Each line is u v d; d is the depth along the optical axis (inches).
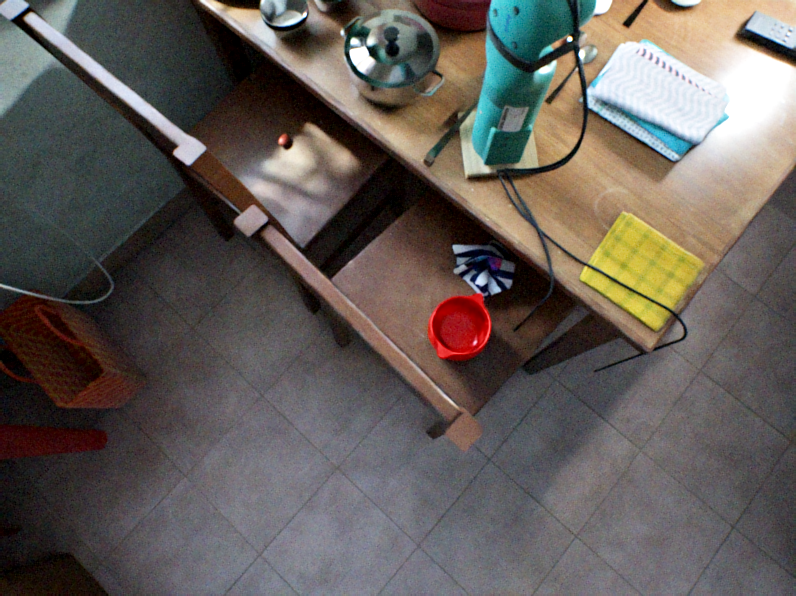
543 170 30.58
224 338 61.59
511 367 42.65
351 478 57.16
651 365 60.25
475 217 33.77
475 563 54.70
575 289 32.18
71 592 50.25
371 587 54.17
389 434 58.42
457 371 42.60
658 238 32.67
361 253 45.50
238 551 55.22
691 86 34.75
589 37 37.29
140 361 60.92
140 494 56.88
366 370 60.41
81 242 56.25
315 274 25.71
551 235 33.13
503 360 42.81
